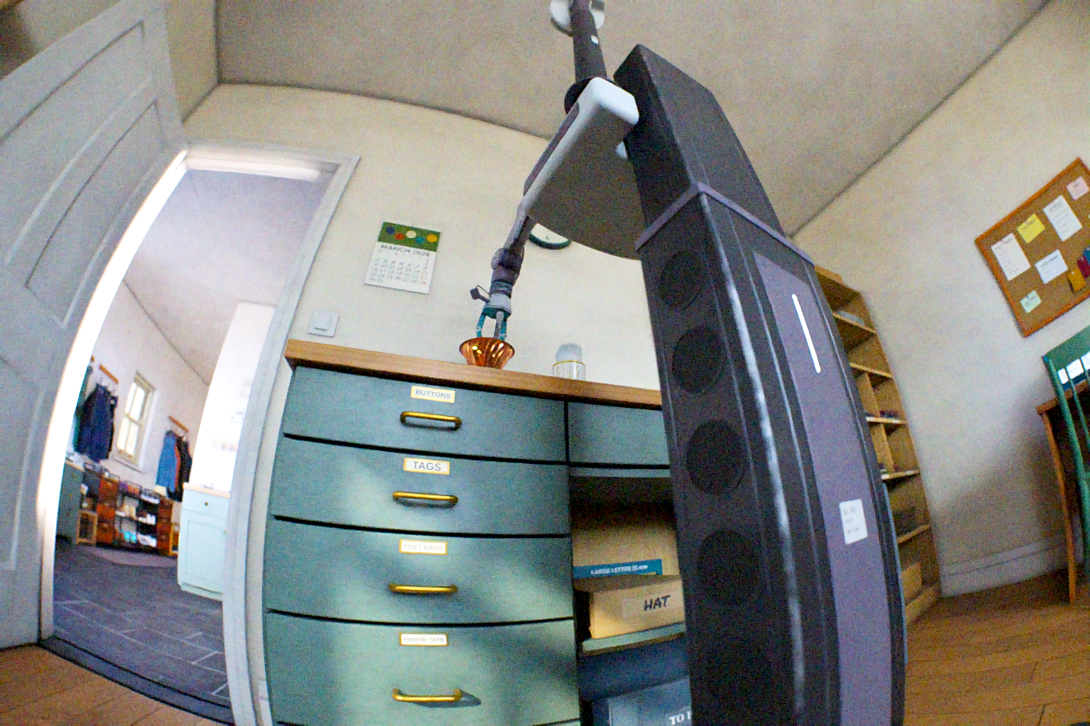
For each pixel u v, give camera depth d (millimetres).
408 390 624
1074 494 872
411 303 1280
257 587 724
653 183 443
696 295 330
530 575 578
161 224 1901
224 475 2334
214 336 3385
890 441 1869
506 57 1563
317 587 435
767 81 1690
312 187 2056
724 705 208
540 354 1415
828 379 331
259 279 2724
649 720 595
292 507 466
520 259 1024
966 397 1523
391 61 1475
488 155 1765
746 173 507
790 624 194
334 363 568
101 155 522
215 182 1790
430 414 589
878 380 1939
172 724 321
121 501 2216
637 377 1556
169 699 411
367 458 549
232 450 2445
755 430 255
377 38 1349
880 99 1678
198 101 1128
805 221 2641
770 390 268
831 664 193
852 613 221
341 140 1435
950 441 1570
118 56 395
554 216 615
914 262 1867
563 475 678
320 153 1340
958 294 1607
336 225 1268
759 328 295
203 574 1755
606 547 1170
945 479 1555
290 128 1340
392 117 1620
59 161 339
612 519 1220
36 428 380
